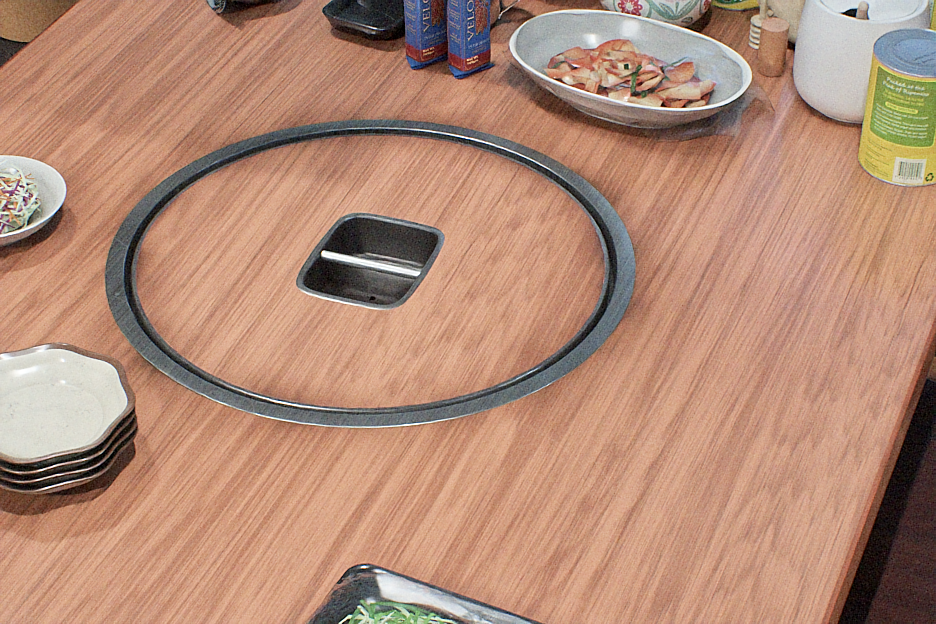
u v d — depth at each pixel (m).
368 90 1.777
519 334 1.505
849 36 1.680
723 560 1.316
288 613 1.276
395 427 1.419
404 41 1.845
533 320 1.519
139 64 1.810
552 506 1.356
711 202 1.642
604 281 1.558
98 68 1.804
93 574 1.303
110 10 1.887
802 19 1.721
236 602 1.284
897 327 1.513
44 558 1.314
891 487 1.797
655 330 1.508
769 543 1.329
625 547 1.325
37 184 1.629
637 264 1.574
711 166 1.684
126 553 1.318
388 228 1.624
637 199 1.645
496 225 1.617
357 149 1.703
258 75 1.796
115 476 1.377
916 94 1.612
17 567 1.307
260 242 1.596
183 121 1.735
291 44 1.839
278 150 1.701
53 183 1.616
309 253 1.585
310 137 1.722
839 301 1.538
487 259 1.580
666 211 1.632
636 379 1.463
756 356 1.485
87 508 1.352
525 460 1.392
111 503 1.356
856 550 1.333
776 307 1.532
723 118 1.744
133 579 1.299
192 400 1.441
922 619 1.666
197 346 1.491
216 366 1.473
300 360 1.479
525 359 1.482
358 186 1.659
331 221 1.620
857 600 1.684
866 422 1.426
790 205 1.640
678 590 1.295
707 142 1.713
